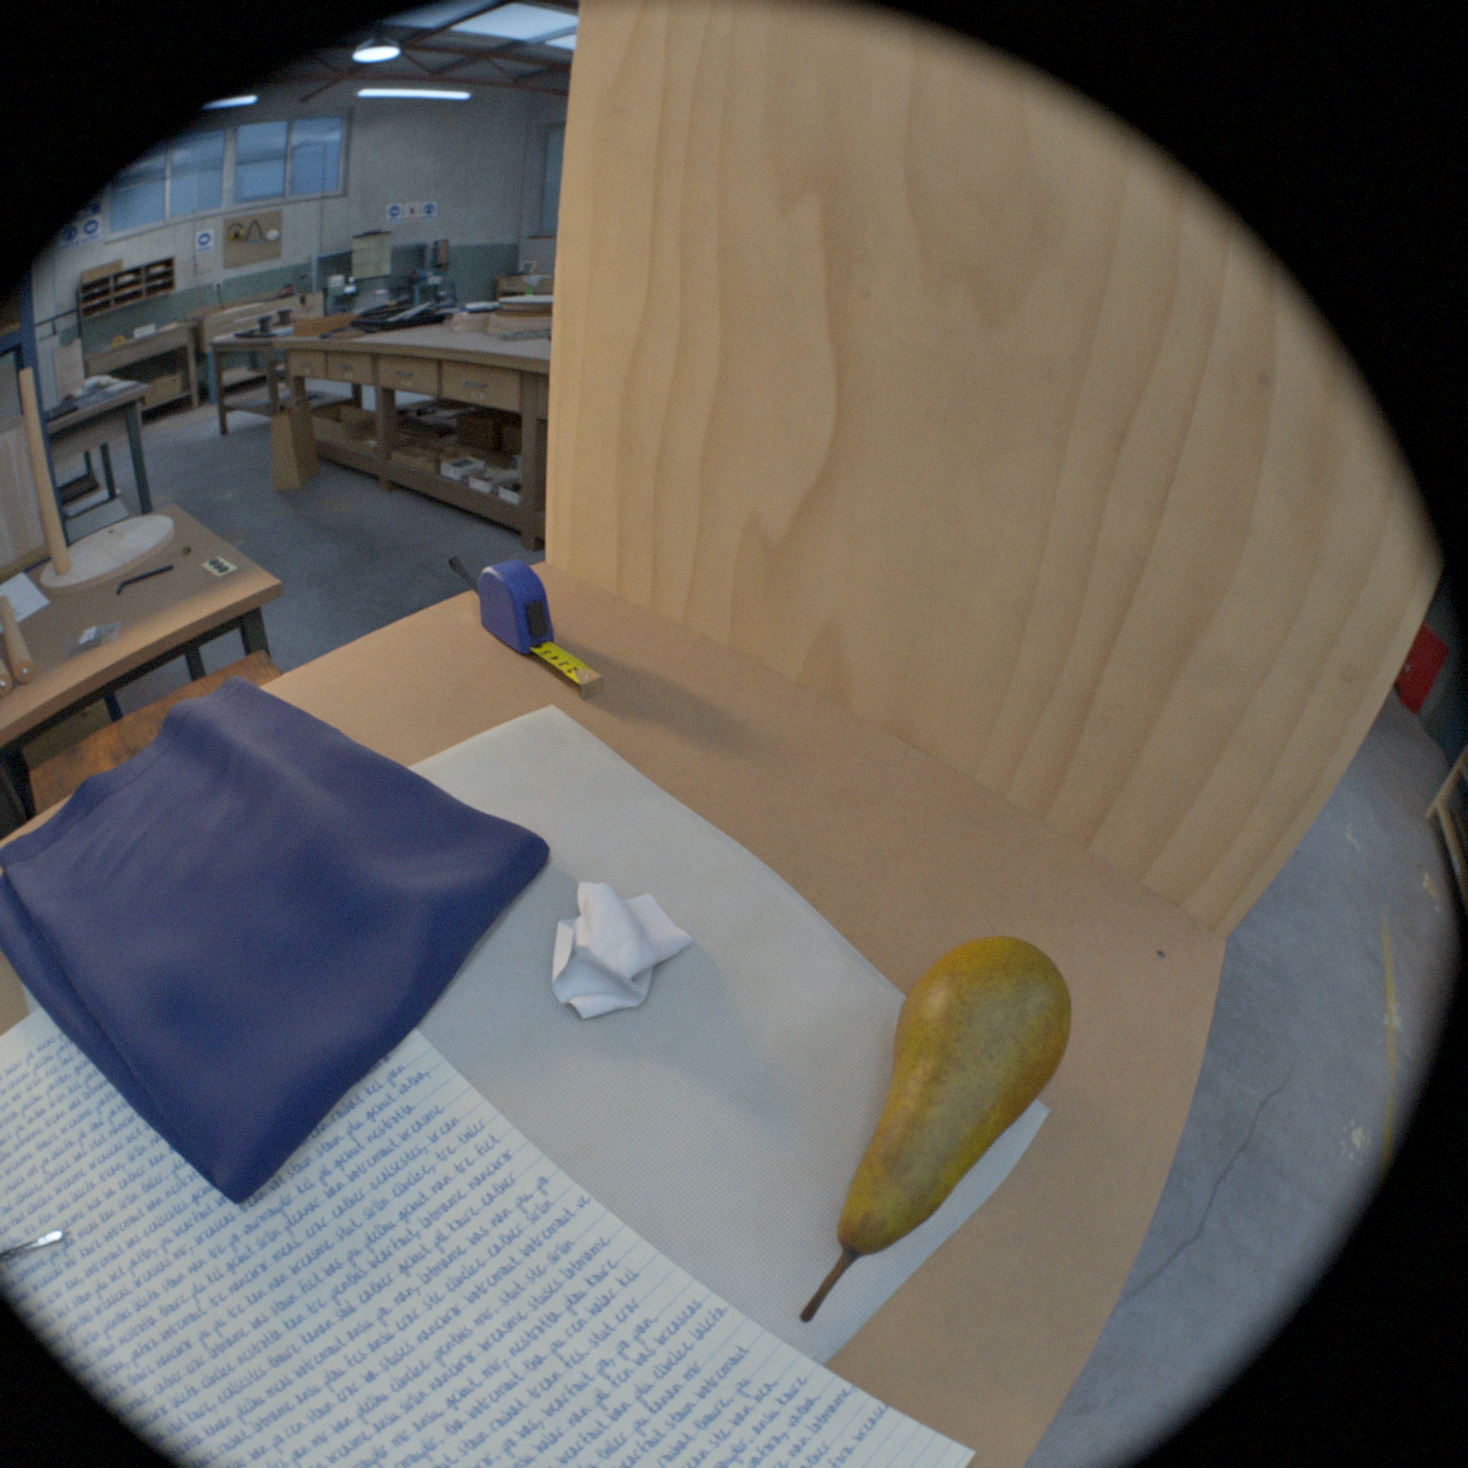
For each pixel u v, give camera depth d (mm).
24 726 702
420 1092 266
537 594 480
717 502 470
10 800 1147
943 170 250
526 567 483
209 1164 215
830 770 433
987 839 400
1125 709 347
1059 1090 280
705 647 525
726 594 506
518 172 6097
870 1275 221
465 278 6652
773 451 422
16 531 1055
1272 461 223
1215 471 249
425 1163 244
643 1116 269
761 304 368
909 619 420
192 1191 214
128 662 807
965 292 288
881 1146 224
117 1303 167
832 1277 209
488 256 6659
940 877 375
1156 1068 286
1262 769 297
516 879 337
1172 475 267
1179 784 340
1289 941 1368
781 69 255
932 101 224
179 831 341
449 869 334
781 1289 218
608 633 529
